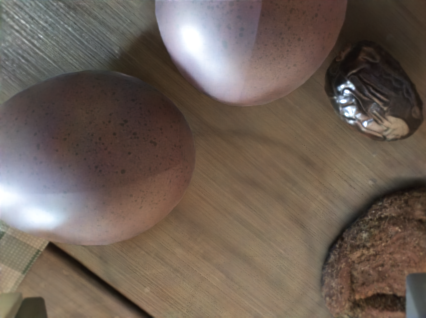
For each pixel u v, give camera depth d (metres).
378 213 0.332
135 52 0.314
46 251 0.350
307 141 0.326
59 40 0.312
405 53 0.311
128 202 0.275
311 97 0.319
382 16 0.306
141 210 0.280
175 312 0.360
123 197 0.274
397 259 0.334
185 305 0.358
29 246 0.347
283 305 0.357
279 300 0.356
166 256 0.349
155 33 0.310
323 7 0.253
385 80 0.294
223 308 0.358
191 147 0.290
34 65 0.316
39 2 0.307
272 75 0.258
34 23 0.310
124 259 0.350
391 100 0.294
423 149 0.327
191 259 0.349
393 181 0.333
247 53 0.251
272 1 0.245
